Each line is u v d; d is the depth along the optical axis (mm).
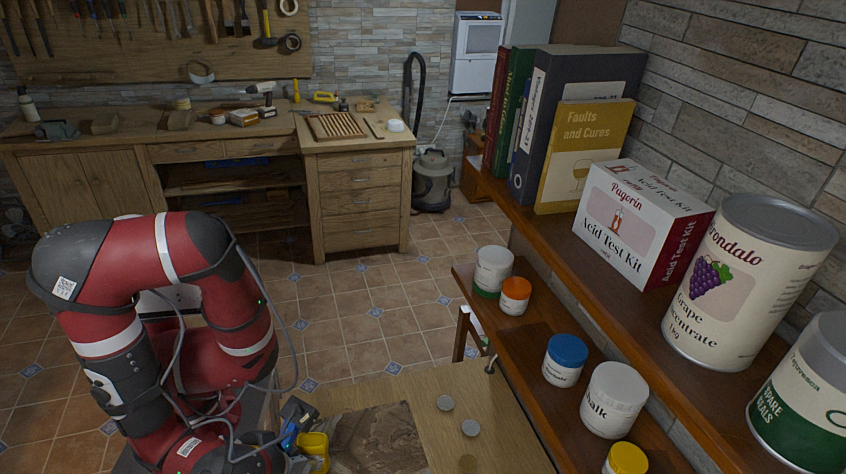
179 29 2897
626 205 635
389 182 2995
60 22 2710
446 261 3316
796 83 528
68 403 2241
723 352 513
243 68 3128
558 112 693
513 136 846
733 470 437
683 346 540
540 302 1043
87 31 2770
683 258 623
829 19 495
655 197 606
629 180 643
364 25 3230
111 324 649
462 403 1297
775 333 591
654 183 640
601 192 675
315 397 1288
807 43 516
